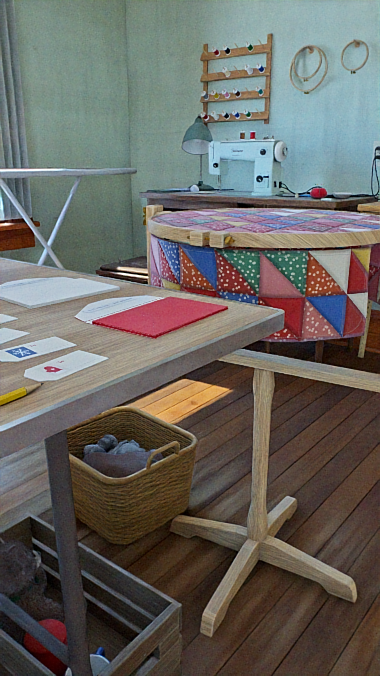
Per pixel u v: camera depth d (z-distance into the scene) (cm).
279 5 265.3
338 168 266.5
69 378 46.6
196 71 303.2
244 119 288.1
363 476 166.4
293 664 104.2
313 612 116.2
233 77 286.3
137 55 325.9
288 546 125.9
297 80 268.7
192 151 286.4
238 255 86.7
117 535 134.8
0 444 37.5
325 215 113.8
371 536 139.8
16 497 155.8
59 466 60.2
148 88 326.7
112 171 274.7
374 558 132.0
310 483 162.7
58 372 47.7
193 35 298.9
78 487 139.6
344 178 265.9
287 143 279.9
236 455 178.2
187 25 299.8
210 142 273.5
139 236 360.4
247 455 178.2
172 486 141.2
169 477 139.4
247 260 86.5
